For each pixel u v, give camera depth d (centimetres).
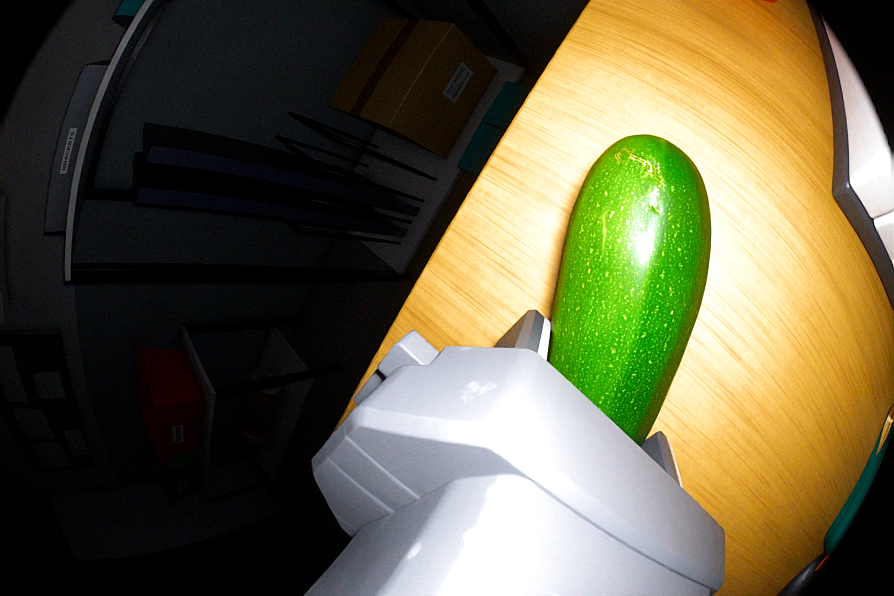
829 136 5.3
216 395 93.8
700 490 10.5
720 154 10.3
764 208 9.3
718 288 10.8
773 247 9.1
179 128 62.4
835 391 6.1
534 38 82.4
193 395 92.1
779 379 8.8
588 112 13.3
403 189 118.6
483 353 6.2
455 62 84.9
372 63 87.6
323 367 137.9
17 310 30.5
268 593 207.0
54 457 48.1
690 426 11.3
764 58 7.1
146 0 15.9
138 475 110.2
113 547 57.1
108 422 85.3
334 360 148.0
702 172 10.9
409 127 89.8
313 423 158.0
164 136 51.7
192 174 64.4
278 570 211.3
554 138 14.2
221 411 148.7
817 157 6.5
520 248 15.2
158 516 104.2
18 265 28.5
